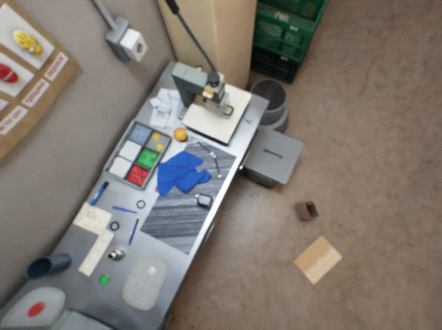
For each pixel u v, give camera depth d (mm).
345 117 2072
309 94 2125
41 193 884
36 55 684
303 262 1824
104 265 1035
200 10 933
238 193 1948
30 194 850
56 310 999
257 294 1784
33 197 865
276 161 1559
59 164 894
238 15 1165
